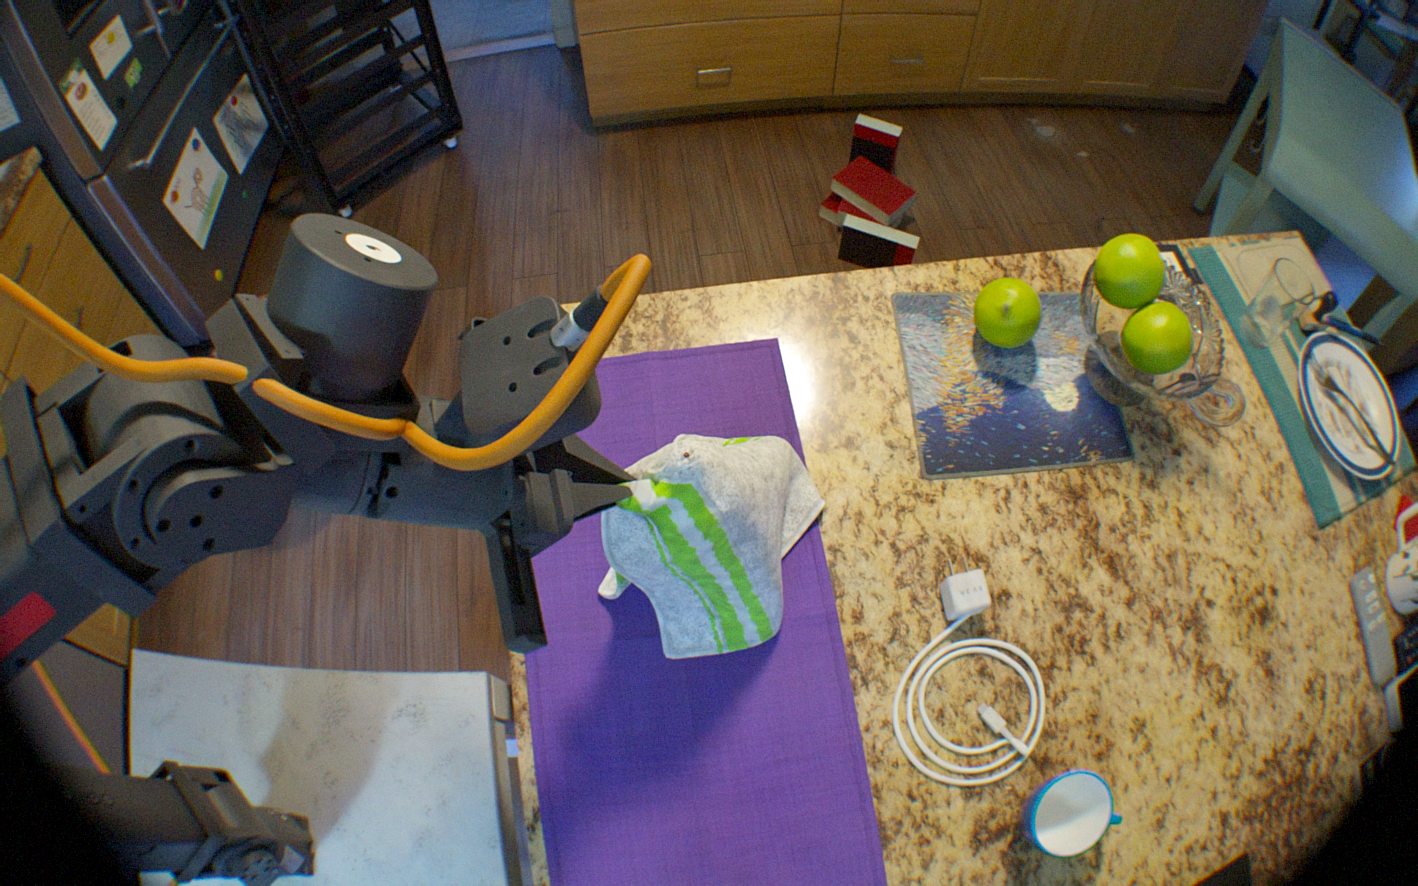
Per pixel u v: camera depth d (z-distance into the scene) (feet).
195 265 5.180
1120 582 1.709
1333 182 3.411
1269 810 1.211
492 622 4.539
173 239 4.825
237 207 5.987
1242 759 1.334
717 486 1.285
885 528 1.847
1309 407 1.909
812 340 2.194
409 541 4.861
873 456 1.970
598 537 1.842
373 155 6.532
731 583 1.486
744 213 6.658
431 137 6.829
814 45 6.615
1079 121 7.607
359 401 0.782
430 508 0.920
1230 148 5.954
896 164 7.056
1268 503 1.794
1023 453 1.955
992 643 1.635
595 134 7.355
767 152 7.148
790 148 7.183
